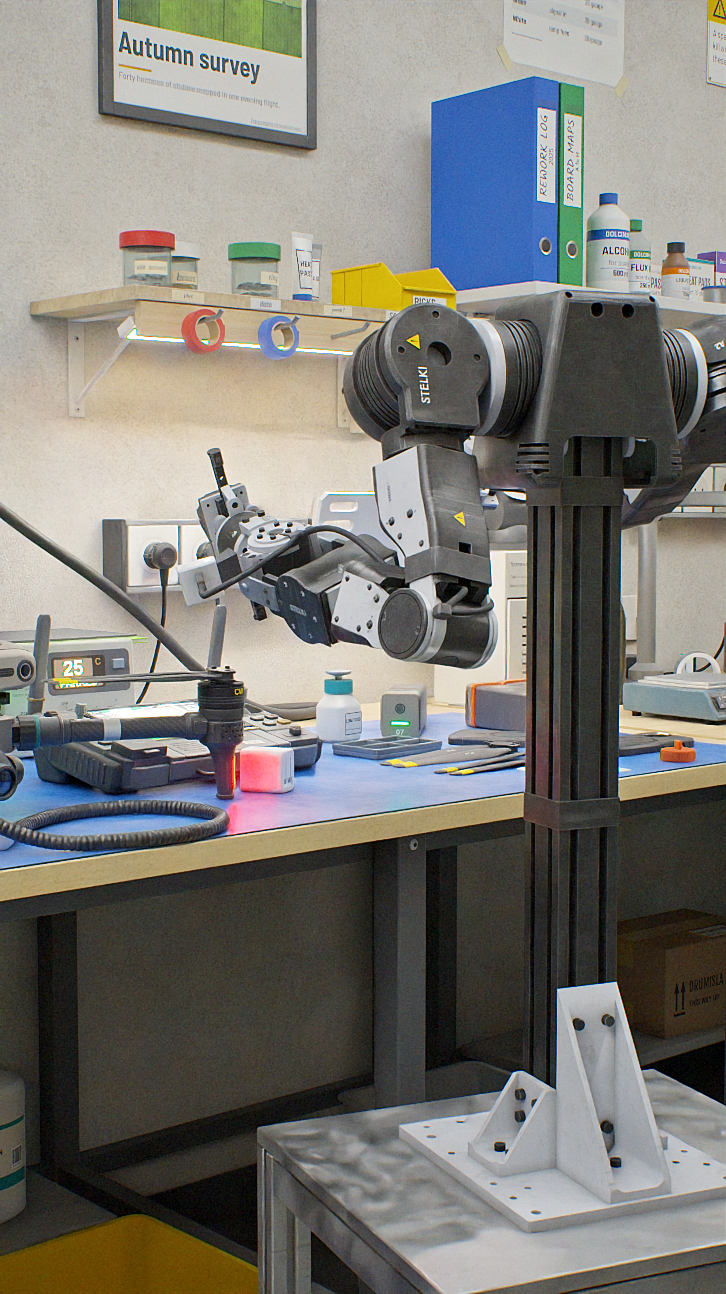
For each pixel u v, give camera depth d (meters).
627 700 2.641
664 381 1.526
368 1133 1.689
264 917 2.716
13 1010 2.437
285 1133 1.689
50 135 2.396
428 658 1.419
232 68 2.571
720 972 3.001
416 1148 1.647
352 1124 1.714
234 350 2.617
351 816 1.764
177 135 2.530
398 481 1.452
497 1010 3.064
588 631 1.548
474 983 3.024
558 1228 1.466
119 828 1.698
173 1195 2.628
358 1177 1.578
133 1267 2.195
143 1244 2.193
